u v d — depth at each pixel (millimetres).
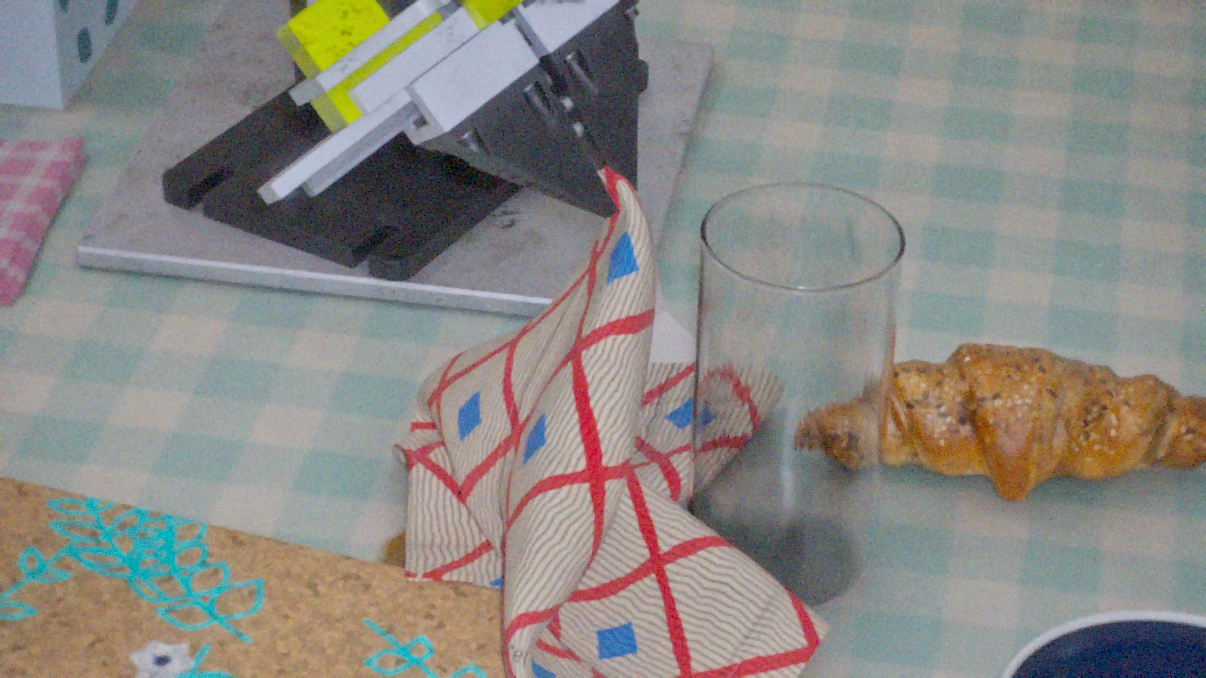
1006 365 1129
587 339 1038
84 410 1171
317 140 1308
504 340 1122
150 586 1073
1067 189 1331
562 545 1015
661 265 1270
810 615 1039
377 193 1276
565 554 1015
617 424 1029
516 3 1006
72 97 1381
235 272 1245
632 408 1036
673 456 1123
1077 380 1129
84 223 1288
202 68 1386
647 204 1293
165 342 1212
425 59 1005
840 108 1389
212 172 1287
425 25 1015
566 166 1036
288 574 1080
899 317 1241
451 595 1073
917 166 1345
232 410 1174
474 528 1105
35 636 1048
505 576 1028
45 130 1354
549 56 1023
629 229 1042
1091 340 1230
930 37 1450
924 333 1231
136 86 1391
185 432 1160
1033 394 1118
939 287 1261
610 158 1045
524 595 1007
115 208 1280
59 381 1187
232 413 1172
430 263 1249
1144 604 1085
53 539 1094
